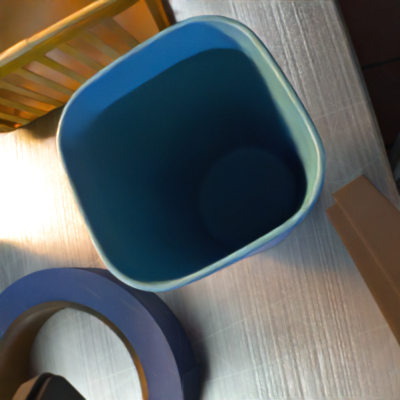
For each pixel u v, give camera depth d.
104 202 0.138
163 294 0.219
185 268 0.144
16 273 0.245
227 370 0.206
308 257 0.203
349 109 0.206
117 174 0.155
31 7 0.264
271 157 0.210
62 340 0.232
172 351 0.190
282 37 0.220
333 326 0.195
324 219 0.203
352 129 0.204
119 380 0.220
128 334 0.195
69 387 0.078
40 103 0.251
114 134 0.152
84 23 0.161
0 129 0.235
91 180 0.137
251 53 0.127
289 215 0.205
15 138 0.257
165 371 0.189
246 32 0.118
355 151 0.203
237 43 0.128
